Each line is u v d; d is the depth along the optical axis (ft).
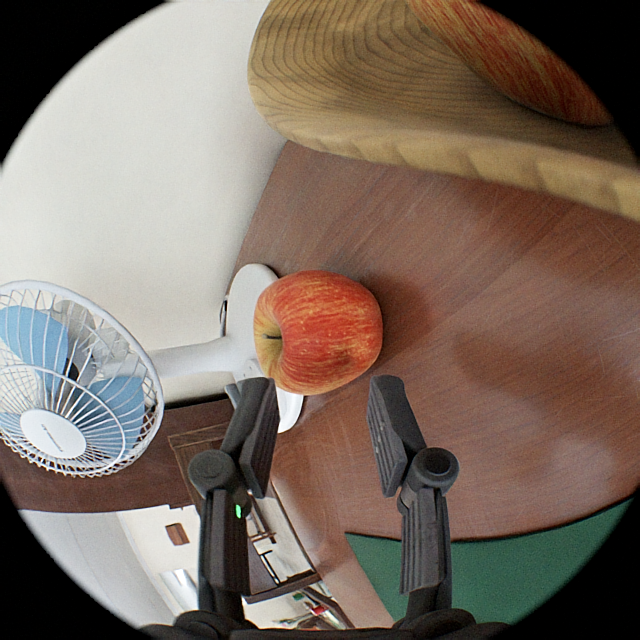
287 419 0.859
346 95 0.255
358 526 0.675
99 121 0.404
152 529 7.741
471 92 0.206
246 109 0.666
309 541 0.998
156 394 0.728
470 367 0.394
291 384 0.459
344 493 0.718
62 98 0.213
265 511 10.271
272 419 0.321
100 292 1.041
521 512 0.281
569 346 0.249
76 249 0.755
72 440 0.459
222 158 0.813
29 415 0.330
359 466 0.650
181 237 1.058
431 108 0.227
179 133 0.634
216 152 0.777
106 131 0.456
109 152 0.532
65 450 0.450
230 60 0.463
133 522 7.405
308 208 0.718
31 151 0.265
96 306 0.492
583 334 0.229
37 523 1.372
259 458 0.255
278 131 0.211
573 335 0.243
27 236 0.502
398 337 0.518
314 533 0.936
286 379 0.455
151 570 6.157
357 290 0.490
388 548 0.553
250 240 1.080
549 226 0.253
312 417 0.816
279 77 0.270
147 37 0.233
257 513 10.847
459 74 0.219
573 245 0.227
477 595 0.283
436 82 0.236
